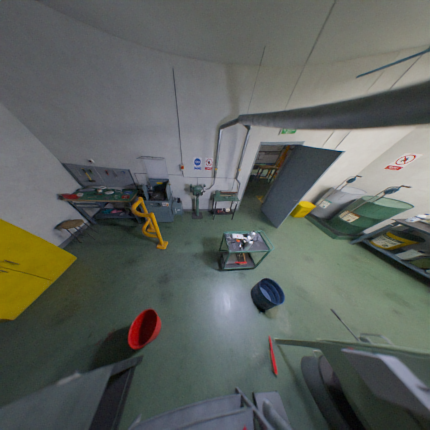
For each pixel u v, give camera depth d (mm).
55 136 2423
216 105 2223
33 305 1980
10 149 2174
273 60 1886
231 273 2392
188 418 1226
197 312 1896
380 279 2613
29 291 1946
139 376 1501
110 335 1714
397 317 2184
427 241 2832
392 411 901
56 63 1940
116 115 2230
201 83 2051
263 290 2199
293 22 1283
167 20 1322
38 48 1888
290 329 1862
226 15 1189
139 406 1399
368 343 984
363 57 2191
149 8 1249
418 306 2349
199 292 2100
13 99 2167
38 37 1846
